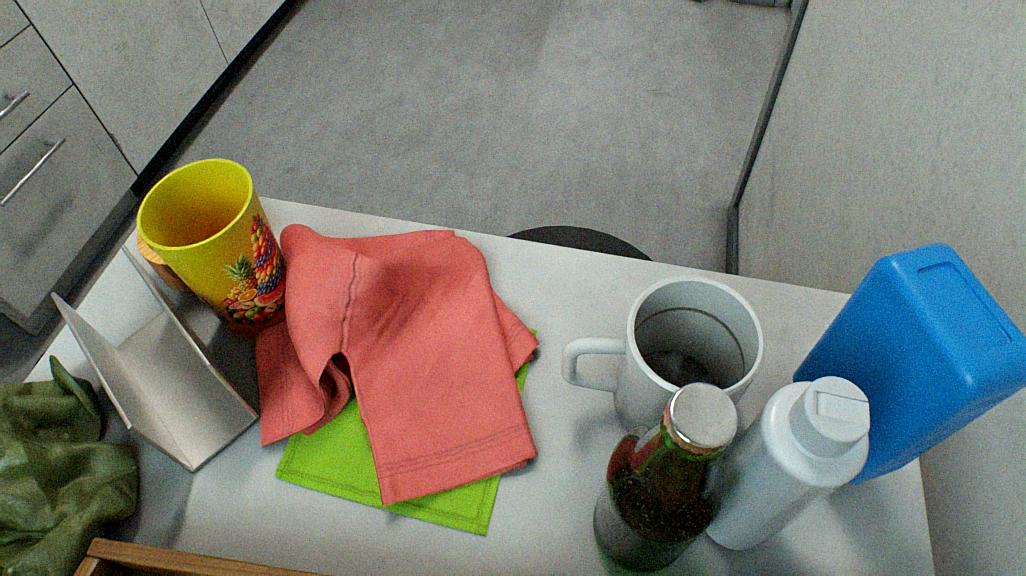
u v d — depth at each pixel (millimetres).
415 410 415
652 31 1981
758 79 1809
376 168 1631
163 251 367
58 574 327
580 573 355
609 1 2105
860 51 706
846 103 737
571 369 382
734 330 377
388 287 430
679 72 1839
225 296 412
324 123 1758
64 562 330
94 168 1370
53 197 1271
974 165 425
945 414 256
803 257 833
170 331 468
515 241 516
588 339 363
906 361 274
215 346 463
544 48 1938
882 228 578
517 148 1655
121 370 419
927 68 521
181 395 433
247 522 380
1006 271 369
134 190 1590
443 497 387
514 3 2117
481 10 2097
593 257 502
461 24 2047
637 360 339
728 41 1936
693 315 398
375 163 1643
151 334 467
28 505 349
